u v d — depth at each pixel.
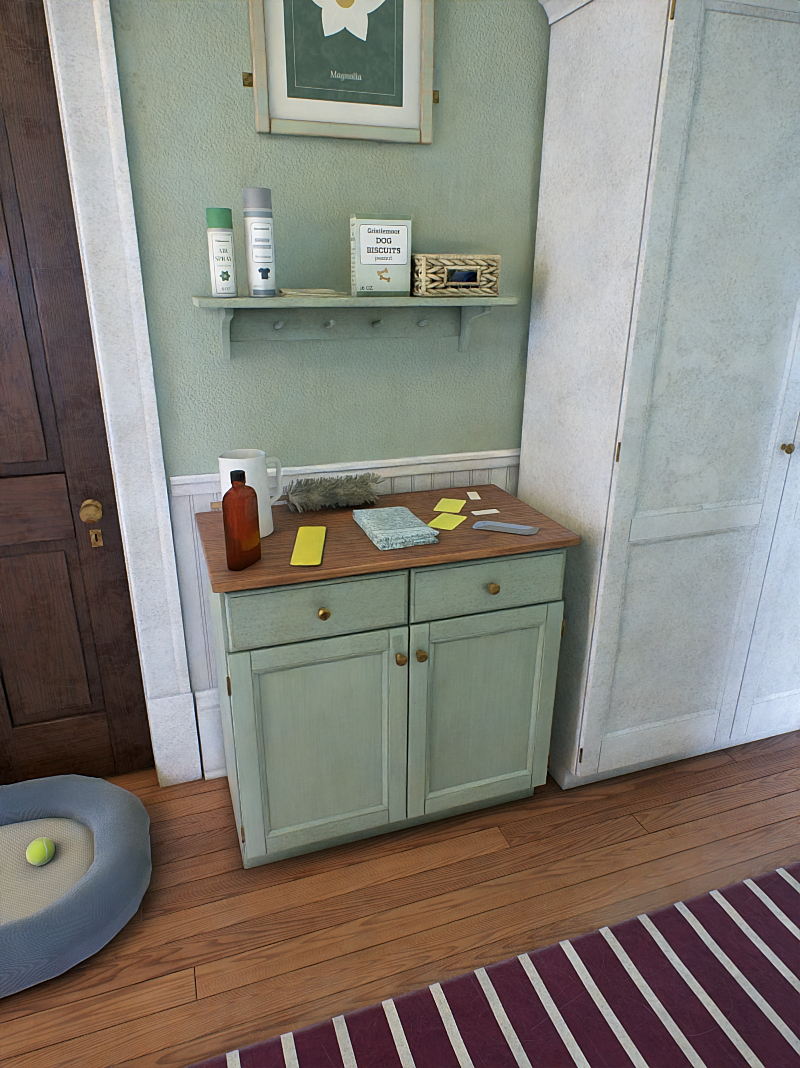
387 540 1.657
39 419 1.774
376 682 1.716
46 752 2.082
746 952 1.634
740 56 1.463
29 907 1.648
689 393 1.718
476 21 1.724
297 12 1.584
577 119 1.702
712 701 2.147
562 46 1.725
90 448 1.830
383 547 1.640
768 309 1.709
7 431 1.759
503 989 1.541
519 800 2.105
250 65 1.600
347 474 2.012
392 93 1.706
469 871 1.855
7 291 1.657
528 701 1.905
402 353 1.953
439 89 1.750
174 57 1.548
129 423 1.765
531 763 1.982
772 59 1.488
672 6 1.374
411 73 1.705
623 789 2.153
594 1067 1.395
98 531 1.907
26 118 1.550
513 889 1.802
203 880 1.821
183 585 1.975
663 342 1.642
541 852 1.918
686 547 1.891
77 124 1.519
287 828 1.778
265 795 1.718
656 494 1.793
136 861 1.711
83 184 1.558
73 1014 1.492
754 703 2.208
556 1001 1.520
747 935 1.675
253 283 1.657
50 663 2.000
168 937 1.666
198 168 1.636
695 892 1.798
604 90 1.596
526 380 2.075
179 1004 1.514
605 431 1.739
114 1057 1.412
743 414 1.797
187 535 1.929
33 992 1.537
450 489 2.102
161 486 1.839
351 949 1.640
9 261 1.638
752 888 1.798
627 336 1.619
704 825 2.015
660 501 1.806
